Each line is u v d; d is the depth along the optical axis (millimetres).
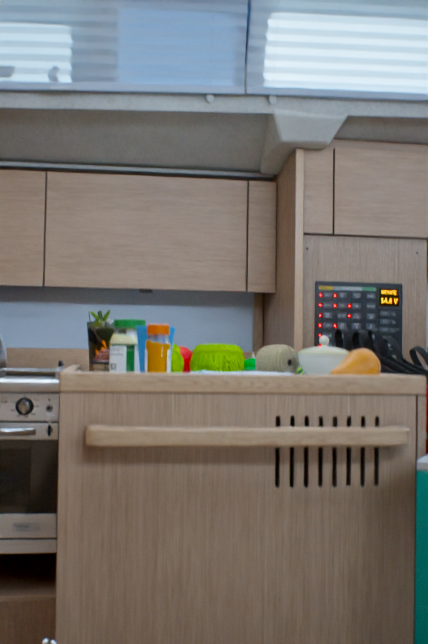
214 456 1350
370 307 2288
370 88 2131
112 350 1554
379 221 2290
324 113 2158
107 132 2256
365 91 2125
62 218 2383
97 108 2100
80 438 1320
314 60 2093
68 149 2335
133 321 1549
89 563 1315
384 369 1841
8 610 1897
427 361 1931
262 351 1732
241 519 1353
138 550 1327
